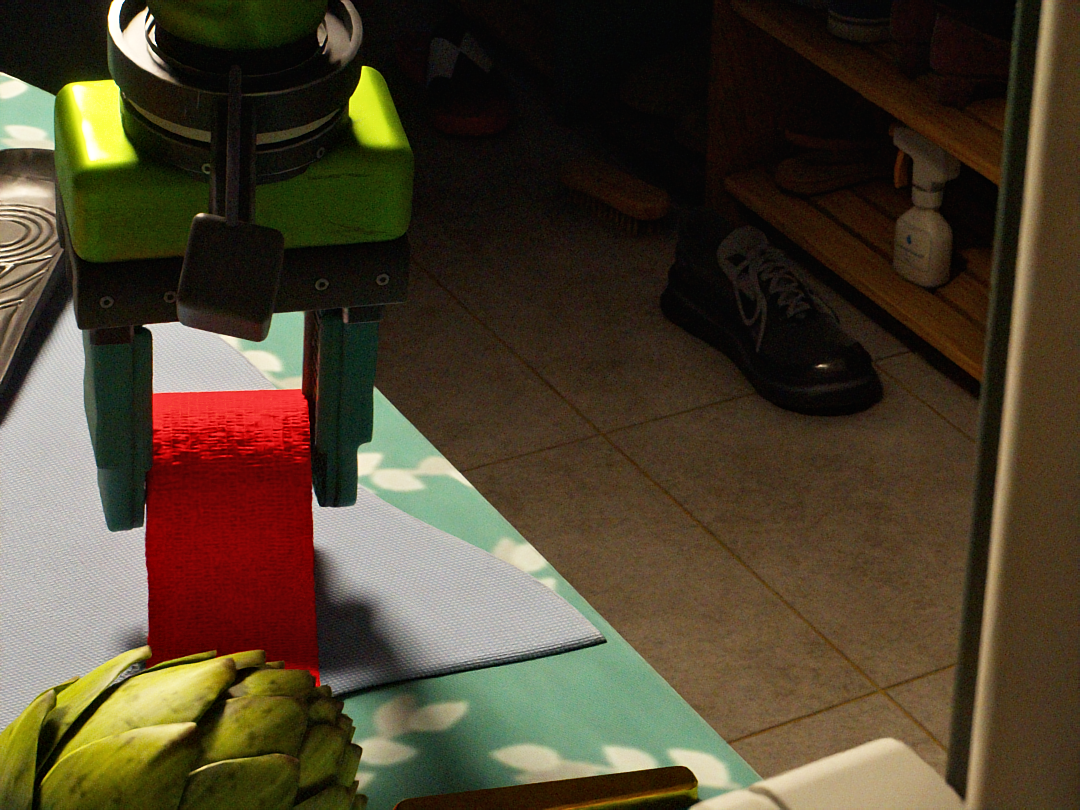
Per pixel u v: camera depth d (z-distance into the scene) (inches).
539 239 125.76
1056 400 9.69
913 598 103.29
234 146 28.02
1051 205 9.40
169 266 30.69
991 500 11.31
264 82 29.79
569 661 33.88
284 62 29.87
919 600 103.21
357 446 33.67
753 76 124.92
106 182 29.77
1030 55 10.44
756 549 105.24
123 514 32.98
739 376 116.52
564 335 118.28
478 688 33.25
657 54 137.80
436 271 122.28
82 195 29.78
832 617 101.76
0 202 42.28
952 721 11.97
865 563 105.05
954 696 11.91
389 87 138.74
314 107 29.84
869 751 12.25
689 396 114.73
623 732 32.75
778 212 123.39
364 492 36.66
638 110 134.03
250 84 29.72
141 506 33.04
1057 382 9.66
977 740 10.64
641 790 31.29
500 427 111.33
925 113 112.81
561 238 126.02
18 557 34.72
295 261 31.26
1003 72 113.51
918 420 114.64
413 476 37.21
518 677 33.51
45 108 46.14
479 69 135.41
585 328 118.96
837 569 104.54
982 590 11.51
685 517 106.75
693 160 129.70
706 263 117.51
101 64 138.39
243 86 29.66
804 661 99.23
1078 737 10.29
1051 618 10.06
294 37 29.65
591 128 136.51
